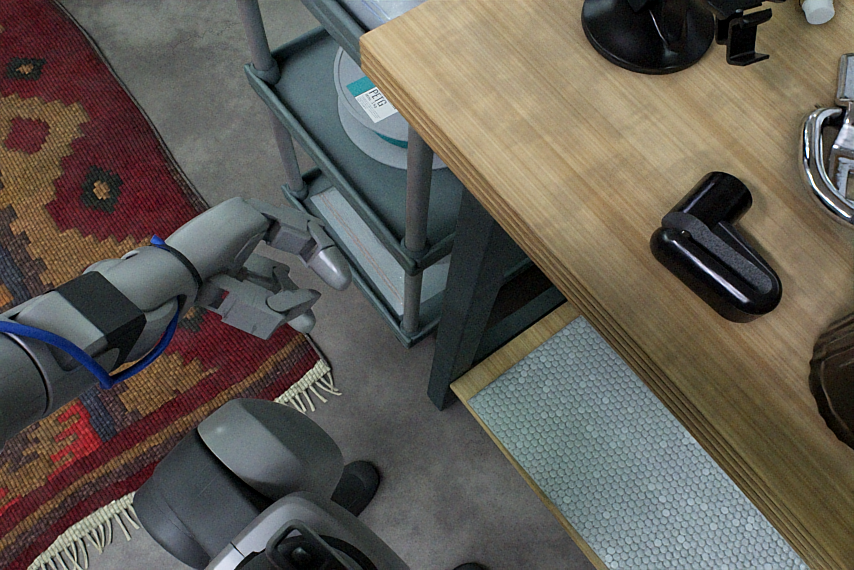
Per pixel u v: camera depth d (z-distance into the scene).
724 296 0.343
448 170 0.891
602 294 0.362
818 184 0.373
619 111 0.403
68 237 1.317
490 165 0.386
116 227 1.330
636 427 1.022
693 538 0.973
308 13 1.546
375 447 1.213
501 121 0.397
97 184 1.362
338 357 1.267
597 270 0.366
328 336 1.281
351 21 0.558
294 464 0.526
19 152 1.380
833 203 0.369
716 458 0.360
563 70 0.412
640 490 0.994
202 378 1.236
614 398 1.039
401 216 0.864
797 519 0.329
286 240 0.542
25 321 0.386
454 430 1.230
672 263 0.353
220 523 0.481
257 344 1.264
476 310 0.756
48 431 1.189
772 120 0.406
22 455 1.172
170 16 1.525
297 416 0.608
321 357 1.253
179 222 1.342
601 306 0.364
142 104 1.440
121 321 0.411
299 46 0.939
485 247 0.593
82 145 1.393
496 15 0.424
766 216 0.383
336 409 1.233
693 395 0.345
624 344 0.368
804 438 0.340
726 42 0.357
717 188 0.356
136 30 1.508
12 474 1.161
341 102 0.917
